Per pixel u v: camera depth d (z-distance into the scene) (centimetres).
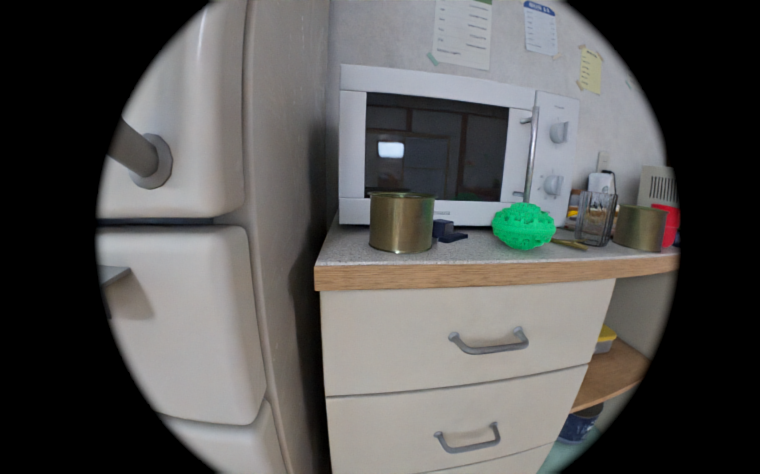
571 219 76.0
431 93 44.3
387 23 79.3
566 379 45.6
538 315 40.4
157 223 21.0
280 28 26.1
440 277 33.5
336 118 84.6
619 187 106.8
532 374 44.5
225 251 17.0
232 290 17.9
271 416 24.7
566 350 43.6
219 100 15.0
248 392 19.8
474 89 45.1
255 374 21.3
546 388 45.3
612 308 82.9
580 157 100.4
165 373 17.7
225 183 16.5
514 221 37.4
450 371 40.5
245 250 20.2
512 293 38.6
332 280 31.5
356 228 51.6
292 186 36.8
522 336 38.3
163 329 16.9
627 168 105.2
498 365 41.7
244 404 19.6
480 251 38.5
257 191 22.8
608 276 38.0
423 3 79.0
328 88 82.0
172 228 17.8
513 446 48.6
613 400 75.7
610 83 94.6
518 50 86.9
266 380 26.2
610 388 56.5
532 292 39.1
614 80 94.5
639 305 72.1
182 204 15.3
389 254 35.3
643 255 39.2
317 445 56.0
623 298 78.7
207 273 16.5
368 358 37.7
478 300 38.0
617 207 109.1
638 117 100.3
